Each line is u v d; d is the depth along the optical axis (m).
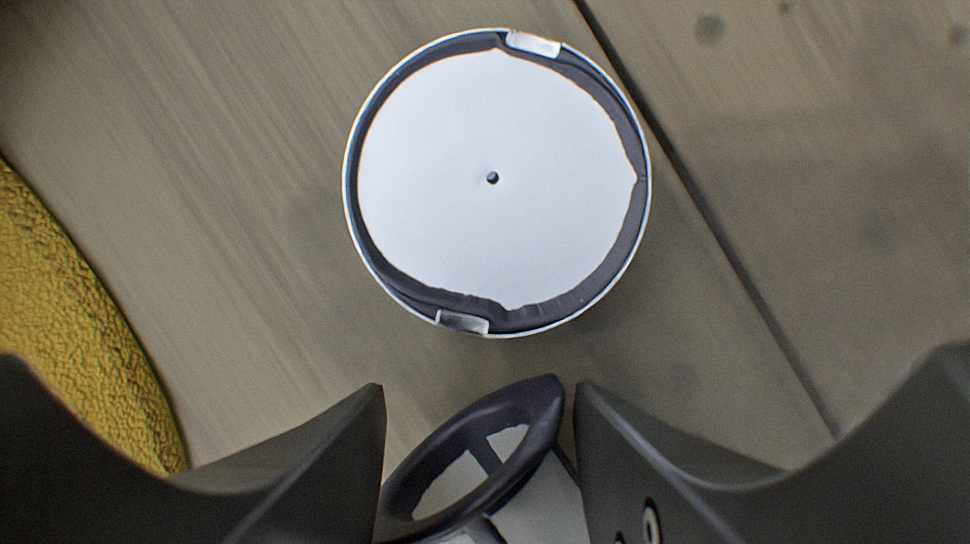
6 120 0.166
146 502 0.052
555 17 0.166
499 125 0.152
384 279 0.152
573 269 0.154
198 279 0.170
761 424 0.174
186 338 0.171
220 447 0.173
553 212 0.153
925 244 0.171
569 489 0.144
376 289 0.170
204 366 0.172
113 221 0.169
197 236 0.169
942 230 0.171
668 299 0.171
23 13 0.165
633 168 0.152
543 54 0.149
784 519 0.057
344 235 0.169
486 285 0.155
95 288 0.167
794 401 0.174
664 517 0.087
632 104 0.168
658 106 0.168
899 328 0.172
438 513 0.131
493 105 0.151
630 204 0.153
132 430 0.164
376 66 0.166
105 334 0.166
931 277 0.172
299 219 0.169
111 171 0.168
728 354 0.173
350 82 0.167
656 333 0.172
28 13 0.165
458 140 0.152
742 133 0.168
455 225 0.153
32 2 0.164
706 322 0.172
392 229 0.153
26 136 0.167
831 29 0.167
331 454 0.103
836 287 0.172
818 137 0.169
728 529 0.069
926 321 0.172
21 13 0.165
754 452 0.175
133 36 0.165
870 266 0.171
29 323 0.163
